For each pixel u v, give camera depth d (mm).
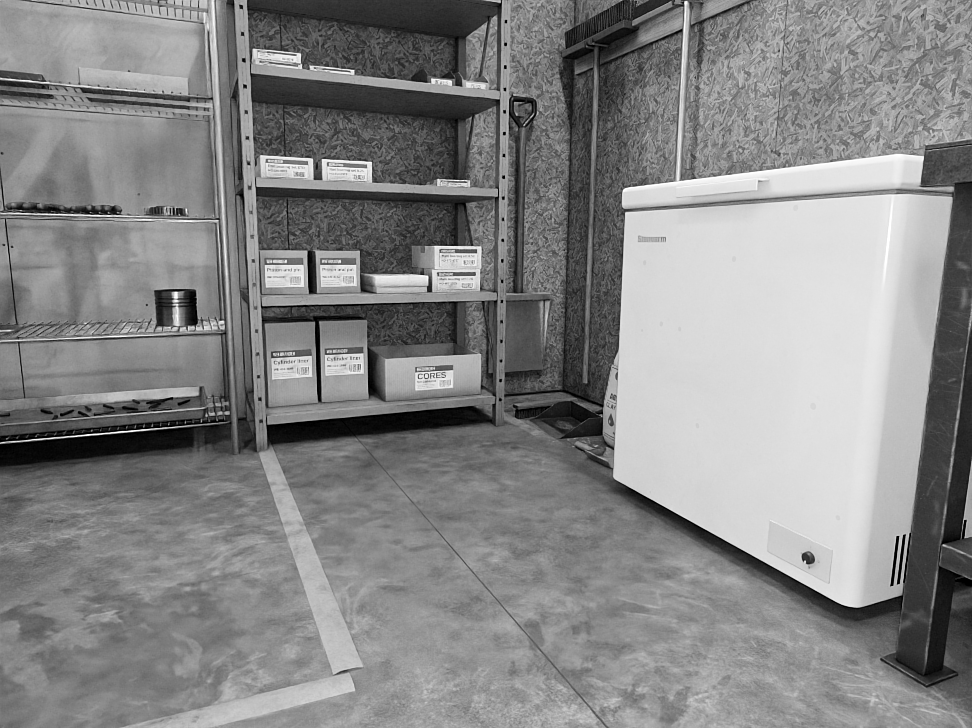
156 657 1132
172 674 1088
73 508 1760
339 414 2347
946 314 1027
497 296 2517
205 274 2520
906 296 1146
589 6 2841
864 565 1219
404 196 2476
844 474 1220
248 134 2087
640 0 2529
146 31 2322
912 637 1107
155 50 2342
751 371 1410
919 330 1174
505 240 2492
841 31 1773
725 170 2183
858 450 1193
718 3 2151
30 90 1964
